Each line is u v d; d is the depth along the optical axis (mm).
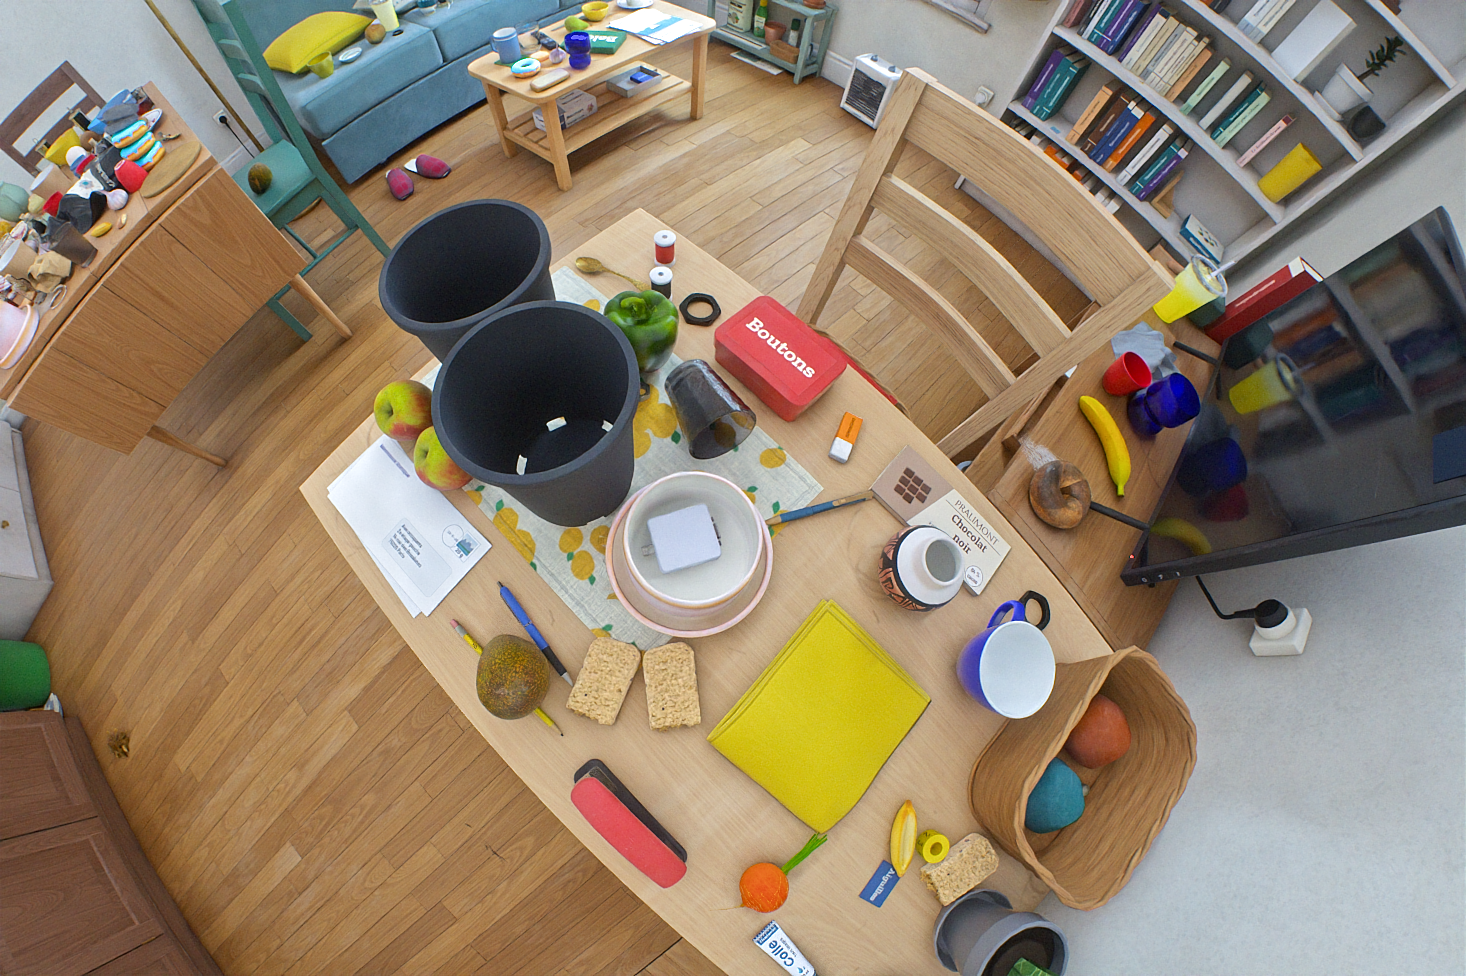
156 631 1213
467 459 314
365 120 1271
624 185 1458
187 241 710
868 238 1418
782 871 412
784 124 1526
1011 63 1053
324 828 1125
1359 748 208
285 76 1109
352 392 1332
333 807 1135
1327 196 577
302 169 967
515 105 1564
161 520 1275
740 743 436
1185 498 468
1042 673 401
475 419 385
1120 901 340
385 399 449
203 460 1308
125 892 918
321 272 1423
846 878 434
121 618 1220
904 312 1366
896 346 1343
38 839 766
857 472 501
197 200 664
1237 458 406
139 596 1232
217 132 1318
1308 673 296
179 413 1343
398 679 1193
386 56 1117
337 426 1314
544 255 342
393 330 1367
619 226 558
